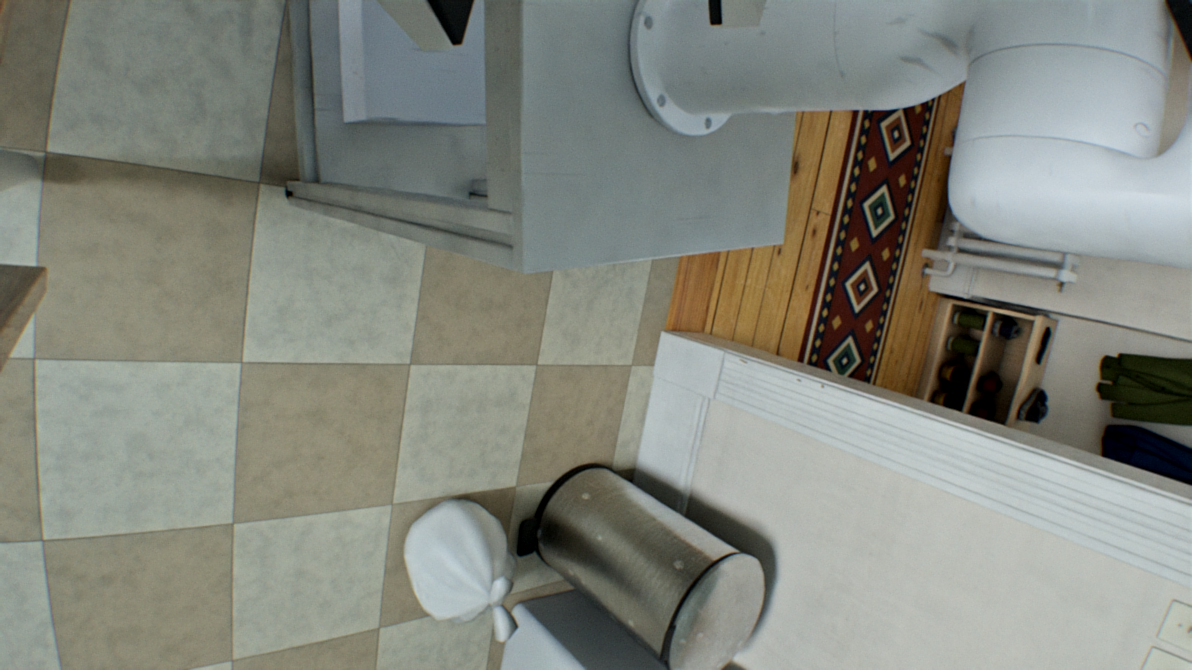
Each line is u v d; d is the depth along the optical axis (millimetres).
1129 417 2407
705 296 1682
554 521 1420
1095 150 231
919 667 1088
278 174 944
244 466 1013
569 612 1503
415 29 102
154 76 798
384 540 1224
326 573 1157
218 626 1036
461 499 1291
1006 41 255
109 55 753
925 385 2821
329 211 765
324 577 1156
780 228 593
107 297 826
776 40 352
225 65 855
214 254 911
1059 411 2686
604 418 1549
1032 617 948
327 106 834
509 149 408
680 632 1113
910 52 304
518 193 404
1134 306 2071
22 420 779
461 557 1150
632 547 1259
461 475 1309
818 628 1256
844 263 2127
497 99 409
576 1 390
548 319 1360
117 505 890
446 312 1195
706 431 1511
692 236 515
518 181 402
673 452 1570
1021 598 965
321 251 1017
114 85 768
